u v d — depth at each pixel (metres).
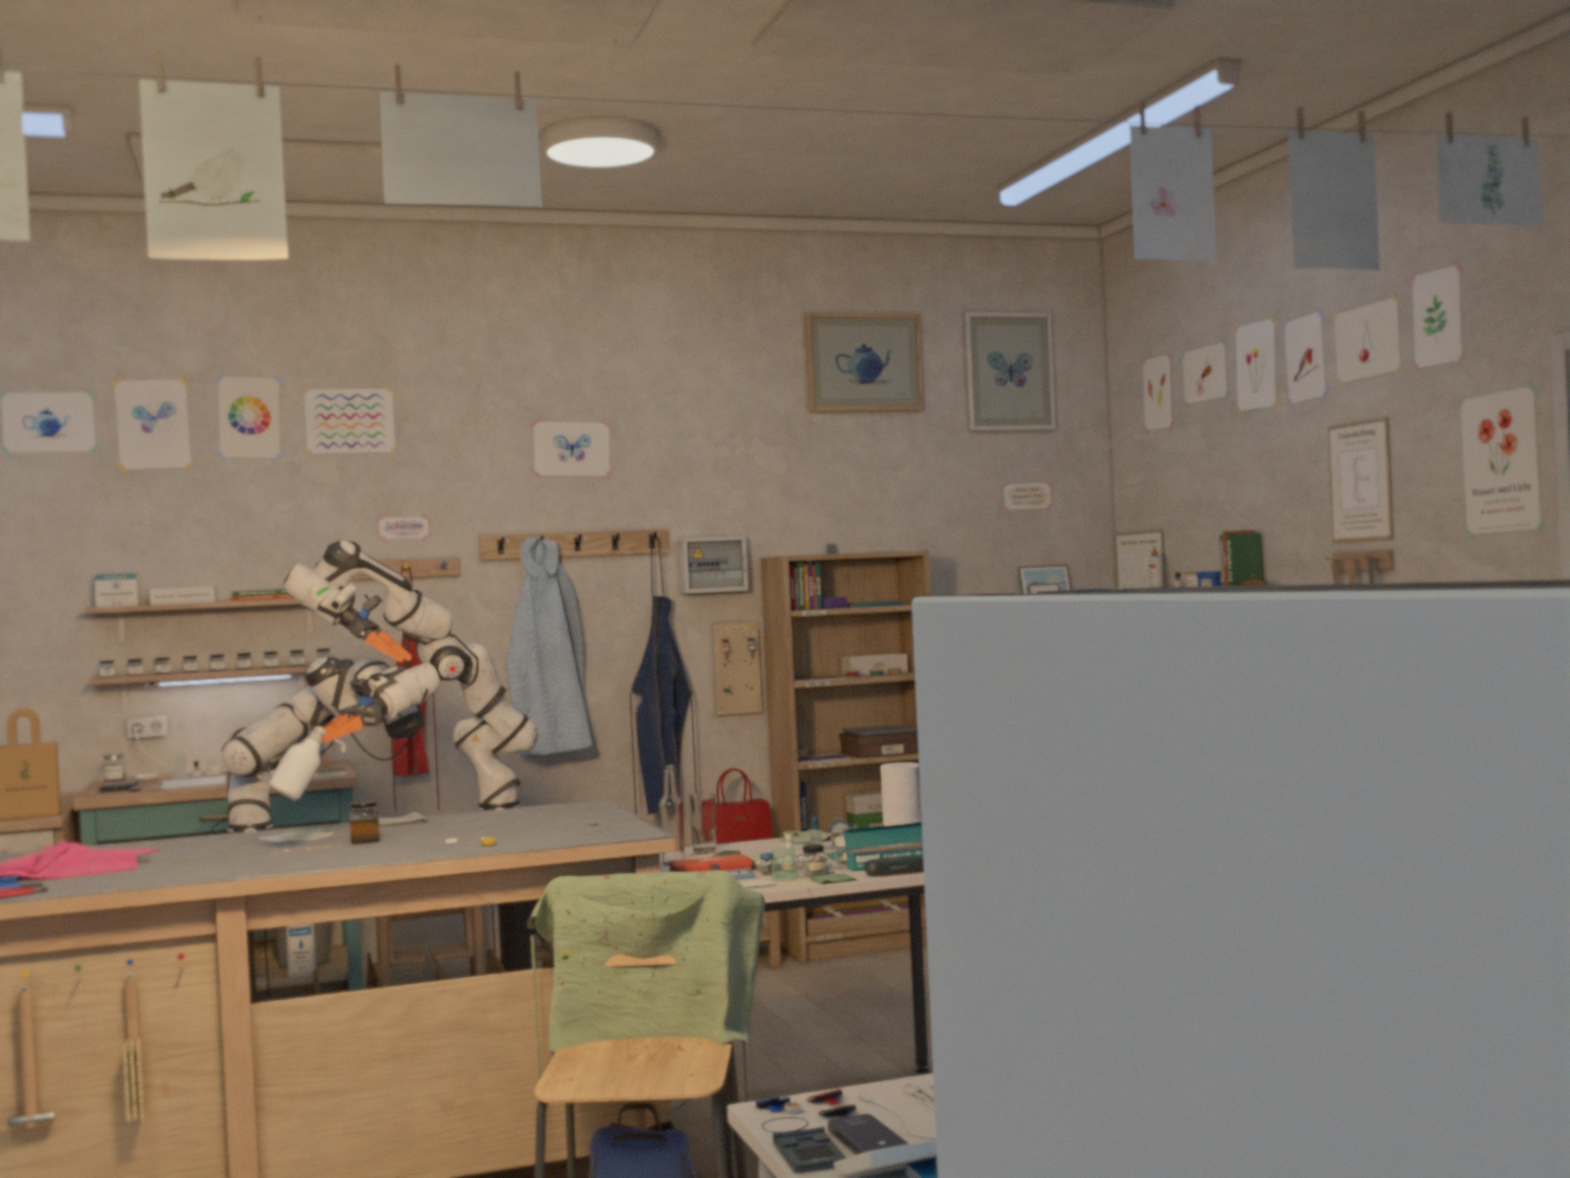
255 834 4.121
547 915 3.684
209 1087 3.509
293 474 5.855
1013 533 6.787
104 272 5.653
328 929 5.567
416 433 5.996
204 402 5.758
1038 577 6.808
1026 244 6.811
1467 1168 0.204
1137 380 6.698
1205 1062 0.258
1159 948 0.270
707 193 6.014
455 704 6.039
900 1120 2.195
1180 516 6.431
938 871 0.354
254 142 2.902
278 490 5.838
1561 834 0.187
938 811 0.352
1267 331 5.809
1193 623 0.256
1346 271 5.373
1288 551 5.756
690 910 3.644
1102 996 0.288
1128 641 0.274
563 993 3.626
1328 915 0.227
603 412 6.224
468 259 6.060
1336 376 5.448
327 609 4.069
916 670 0.360
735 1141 3.667
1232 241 5.995
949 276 6.696
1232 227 5.991
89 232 5.638
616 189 5.890
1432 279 4.976
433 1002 3.664
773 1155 2.084
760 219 6.410
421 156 2.996
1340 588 0.248
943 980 0.354
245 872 3.542
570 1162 3.682
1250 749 0.243
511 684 5.995
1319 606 0.226
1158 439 6.562
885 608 6.258
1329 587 0.272
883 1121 2.194
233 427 5.787
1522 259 4.621
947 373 6.692
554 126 5.020
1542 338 4.563
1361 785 0.219
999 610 0.320
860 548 6.565
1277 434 5.785
